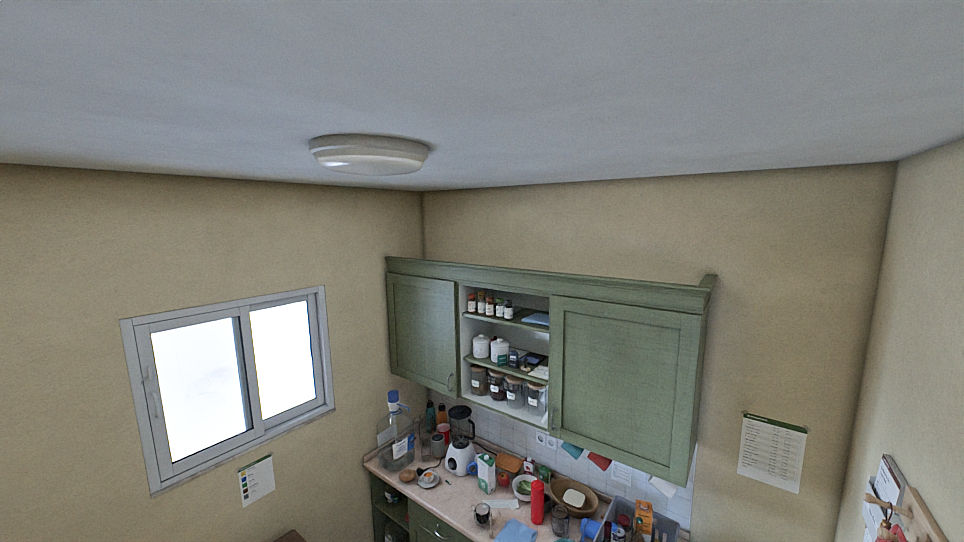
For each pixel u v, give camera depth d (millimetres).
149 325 1395
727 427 1563
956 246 798
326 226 1941
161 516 1469
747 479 1545
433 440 2279
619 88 477
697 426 1613
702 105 554
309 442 1968
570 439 1633
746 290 1455
